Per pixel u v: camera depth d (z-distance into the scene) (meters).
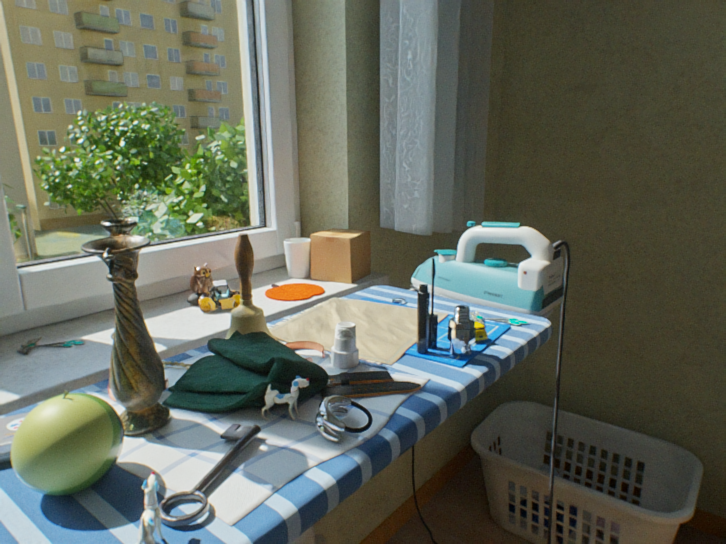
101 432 0.424
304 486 0.441
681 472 1.548
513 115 1.754
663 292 1.573
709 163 1.443
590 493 1.371
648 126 1.516
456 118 1.240
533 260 0.888
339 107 1.207
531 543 1.569
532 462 1.833
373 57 1.241
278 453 0.486
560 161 1.686
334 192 1.267
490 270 0.935
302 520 0.420
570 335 1.774
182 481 0.449
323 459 0.476
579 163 1.651
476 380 0.640
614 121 1.568
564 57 1.622
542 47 1.657
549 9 1.624
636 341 1.647
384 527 1.571
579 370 1.778
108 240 0.507
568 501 1.441
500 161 1.812
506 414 1.814
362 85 1.225
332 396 0.532
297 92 1.281
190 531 0.393
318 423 0.508
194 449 0.495
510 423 1.825
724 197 1.437
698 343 1.542
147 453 0.486
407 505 1.660
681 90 1.452
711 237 1.472
